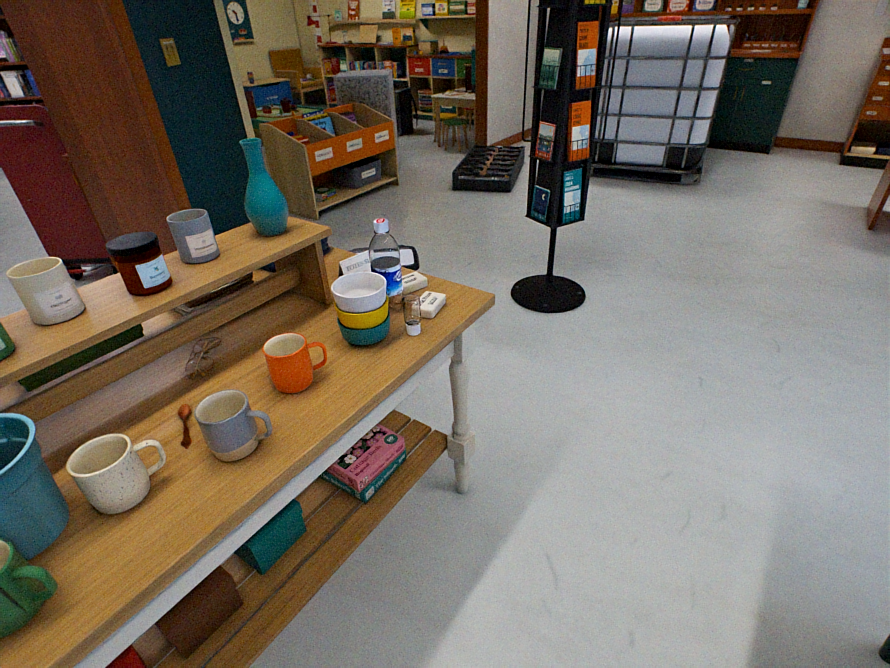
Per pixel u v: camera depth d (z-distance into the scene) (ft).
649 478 5.466
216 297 3.991
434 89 21.834
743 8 15.591
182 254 3.257
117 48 6.898
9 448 2.318
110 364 3.011
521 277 9.531
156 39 7.583
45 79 7.349
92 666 2.236
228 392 2.685
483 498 5.318
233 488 2.511
